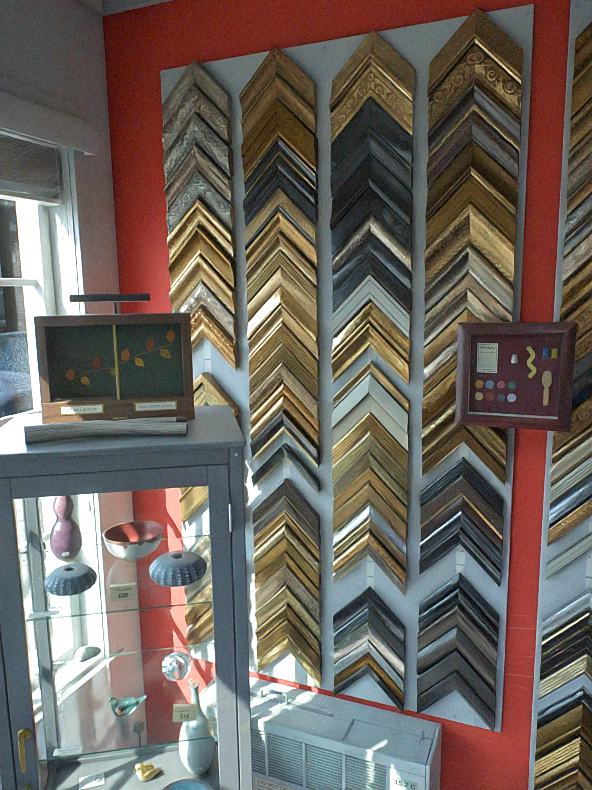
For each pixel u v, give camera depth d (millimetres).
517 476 1691
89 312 1940
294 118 1723
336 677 1978
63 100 1793
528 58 1510
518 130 1520
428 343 1696
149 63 1916
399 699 1904
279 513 1958
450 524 1747
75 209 1872
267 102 1761
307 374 1842
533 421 1543
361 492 1837
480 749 1860
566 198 1527
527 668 1765
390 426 1776
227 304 1910
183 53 1867
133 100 1958
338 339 1796
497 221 1575
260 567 2017
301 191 1756
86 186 1900
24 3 1673
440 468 1757
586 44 1438
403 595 1863
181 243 1937
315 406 1844
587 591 1642
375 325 1733
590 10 1446
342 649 1948
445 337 1677
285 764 1905
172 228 1942
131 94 1958
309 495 1930
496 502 1692
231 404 1950
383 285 1715
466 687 1810
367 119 1658
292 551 1962
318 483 1892
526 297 1609
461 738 1878
